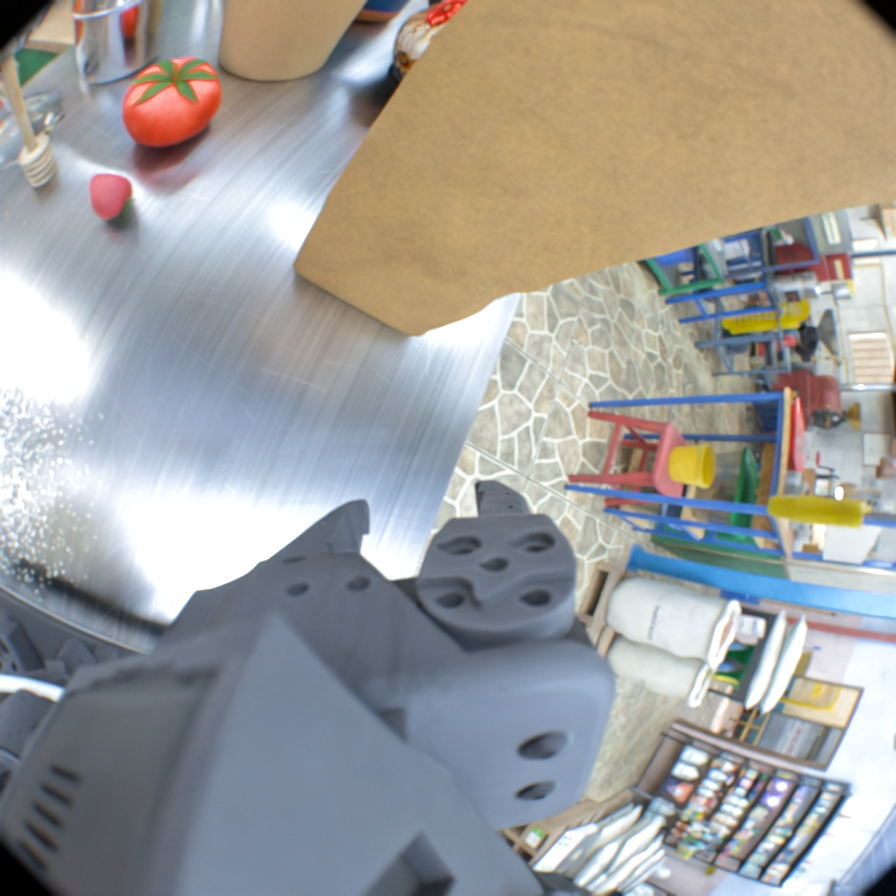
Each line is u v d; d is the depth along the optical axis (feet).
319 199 0.577
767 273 5.302
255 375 0.545
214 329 0.502
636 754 8.509
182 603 0.475
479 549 0.164
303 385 0.590
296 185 0.549
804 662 7.304
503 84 0.181
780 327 6.531
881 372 12.203
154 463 0.458
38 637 0.259
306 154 0.550
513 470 4.976
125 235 0.391
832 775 4.144
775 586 4.301
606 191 0.248
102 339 0.395
